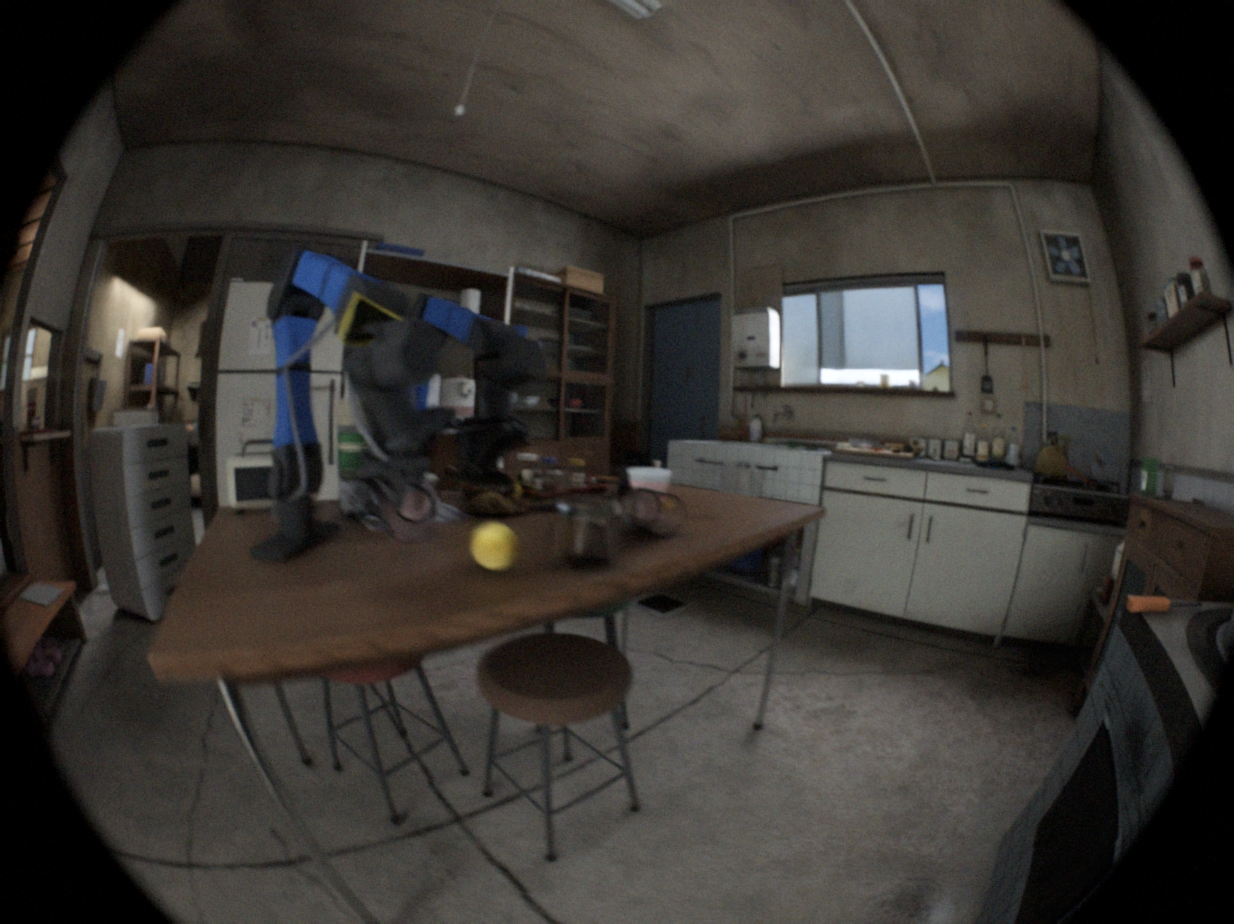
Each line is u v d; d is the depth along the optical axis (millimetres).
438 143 1943
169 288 2397
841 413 2447
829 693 1275
